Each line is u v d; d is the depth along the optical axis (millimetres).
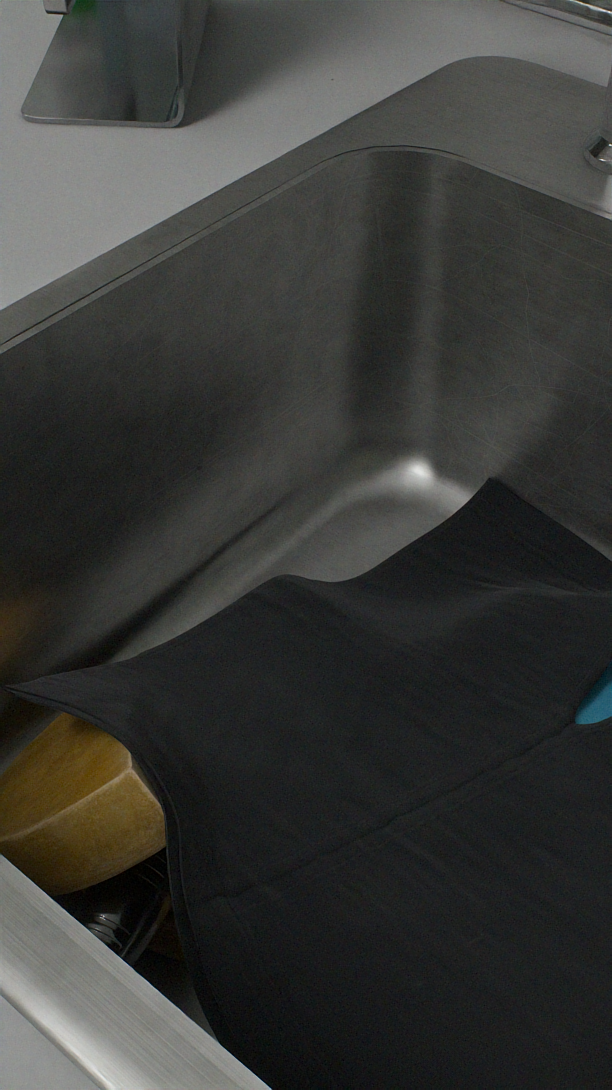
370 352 597
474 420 597
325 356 583
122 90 569
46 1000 262
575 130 550
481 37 626
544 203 513
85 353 457
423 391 607
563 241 516
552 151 536
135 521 522
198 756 438
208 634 510
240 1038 364
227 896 387
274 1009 369
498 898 404
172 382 503
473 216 539
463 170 531
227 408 540
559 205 509
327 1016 368
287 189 510
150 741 413
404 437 628
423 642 512
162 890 411
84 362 459
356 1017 367
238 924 380
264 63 599
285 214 516
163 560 550
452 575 583
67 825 382
